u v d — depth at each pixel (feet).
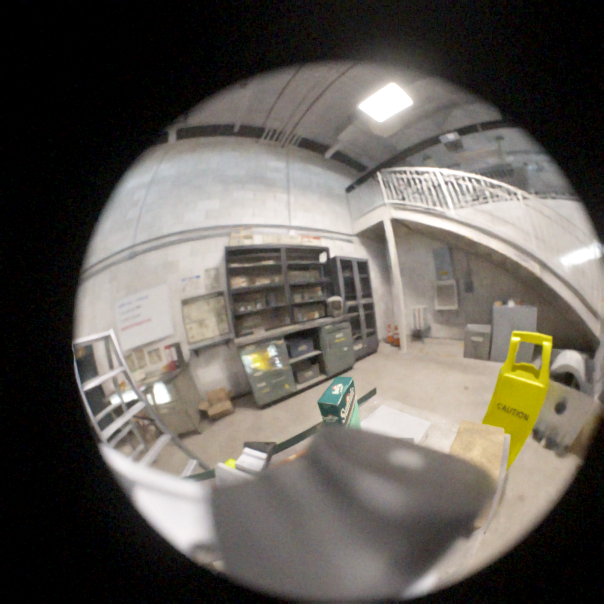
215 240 5.171
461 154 3.505
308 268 8.658
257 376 5.312
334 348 7.600
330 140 7.501
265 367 5.517
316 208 8.520
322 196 8.665
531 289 4.937
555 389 1.278
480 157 3.032
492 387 4.204
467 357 7.071
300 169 7.182
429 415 1.192
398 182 14.579
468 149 2.916
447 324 10.630
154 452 0.944
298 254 8.194
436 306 10.236
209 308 5.435
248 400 6.310
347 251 10.482
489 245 4.653
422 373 6.830
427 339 11.775
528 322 4.068
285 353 6.037
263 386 5.465
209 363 5.593
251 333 5.961
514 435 1.024
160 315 3.818
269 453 0.414
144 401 1.323
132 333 2.716
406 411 1.331
